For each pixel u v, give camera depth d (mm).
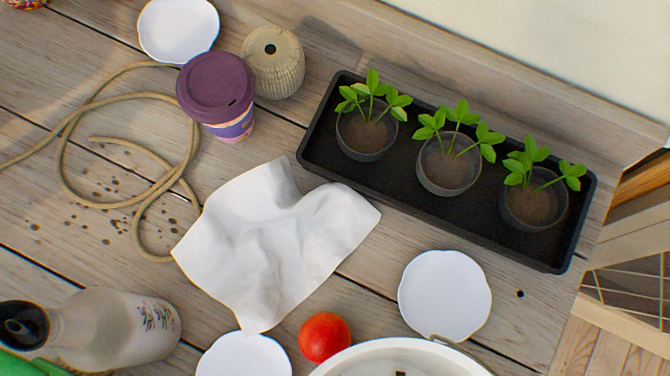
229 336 623
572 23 553
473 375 483
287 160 671
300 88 714
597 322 1446
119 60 723
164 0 730
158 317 549
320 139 695
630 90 597
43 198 676
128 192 679
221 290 638
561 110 636
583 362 1475
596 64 586
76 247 662
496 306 647
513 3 565
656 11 481
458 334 628
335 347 589
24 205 674
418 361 574
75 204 675
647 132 606
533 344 637
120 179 683
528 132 701
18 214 671
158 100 709
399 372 612
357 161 688
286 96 695
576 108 618
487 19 602
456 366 496
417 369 627
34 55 724
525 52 619
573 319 1502
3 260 657
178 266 657
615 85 600
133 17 738
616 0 490
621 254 936
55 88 712
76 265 656
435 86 716
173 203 676
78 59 723
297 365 630
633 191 787
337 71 720
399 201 637
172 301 647
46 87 713
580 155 693
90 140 688
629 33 514
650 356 1480
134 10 741
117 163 691
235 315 591
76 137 696
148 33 722
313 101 710
